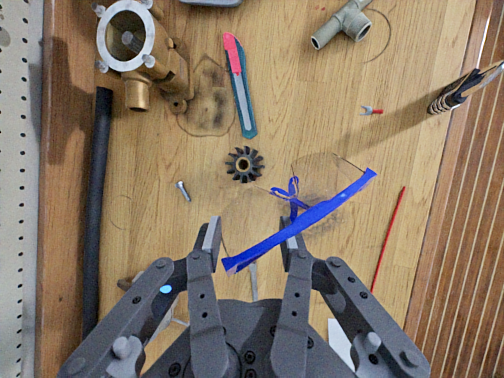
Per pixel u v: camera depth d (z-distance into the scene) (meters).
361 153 0.306
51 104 0.328
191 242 0.372
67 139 0.358
